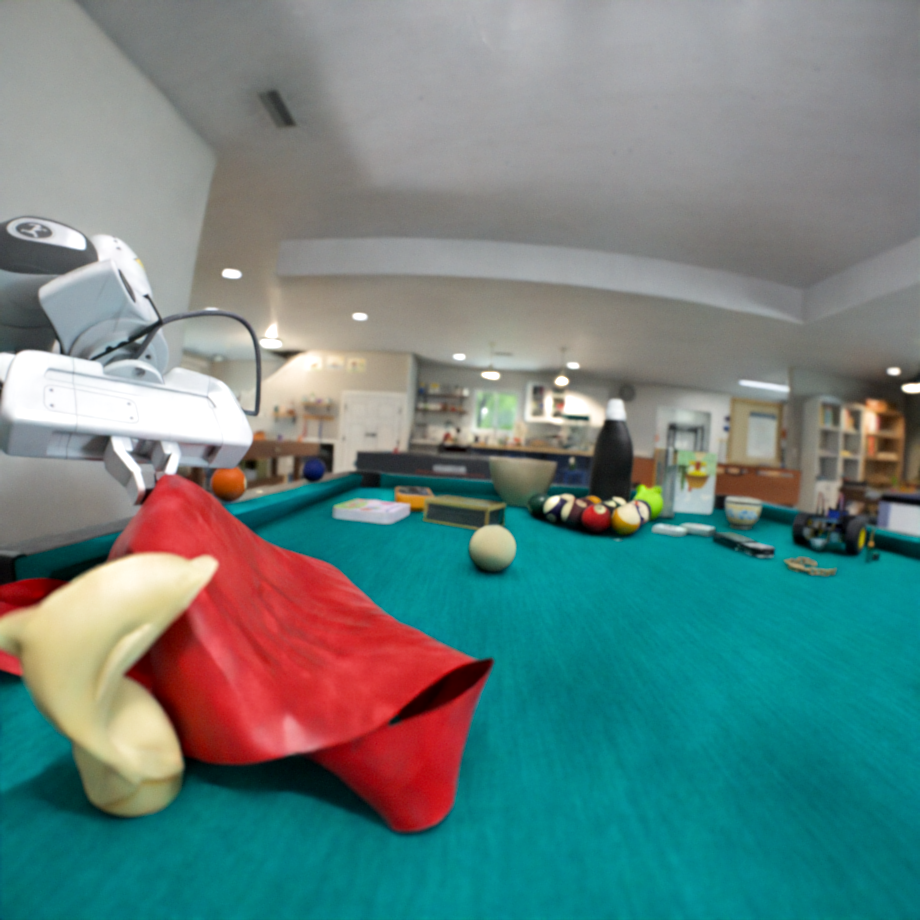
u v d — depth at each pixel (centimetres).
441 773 15.0
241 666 16.6
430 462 327.0
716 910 9.7
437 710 16.2
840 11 69.6
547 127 162.2
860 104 101.1
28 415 19.8
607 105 142.4
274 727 15.5
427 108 154.9
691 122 141.8
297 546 57.4
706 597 44.7
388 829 14.1
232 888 10.1
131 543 18.9
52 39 73.0
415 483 136.5
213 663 15.9
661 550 68.8
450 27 110.2
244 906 9.5
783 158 147.3
